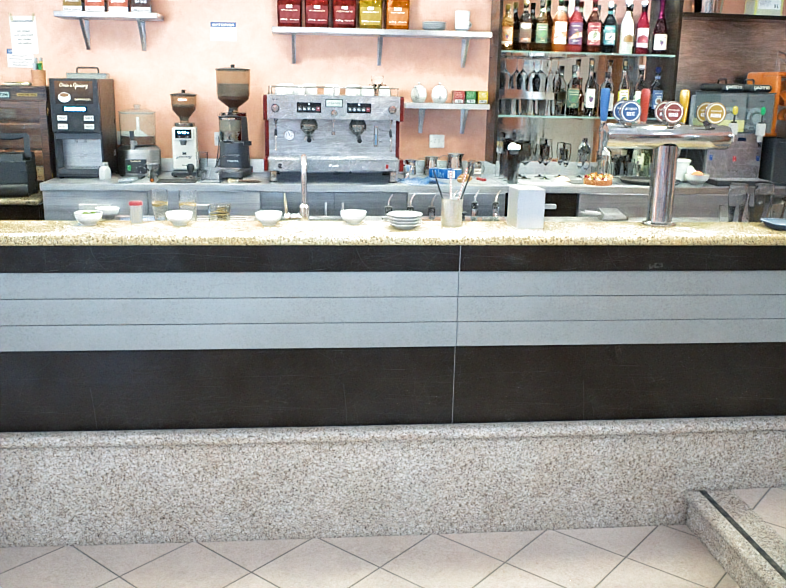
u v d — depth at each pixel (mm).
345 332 2833
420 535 3024
